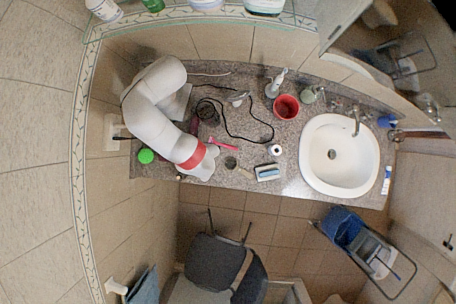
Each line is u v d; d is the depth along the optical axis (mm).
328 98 652
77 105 416
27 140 283
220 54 578
